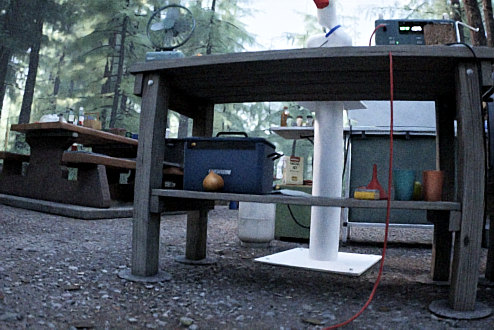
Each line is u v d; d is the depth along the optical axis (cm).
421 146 227.3
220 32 1697.3
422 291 119.0
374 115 236.5
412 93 139.6
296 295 116.6
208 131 174.3
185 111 166.4
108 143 446.8
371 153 238.1
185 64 126.7
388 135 250.3
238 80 140.8
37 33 1544.6
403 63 108.3
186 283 126.5
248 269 156.8
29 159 396.9
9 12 1385.8
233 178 132.4
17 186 373.1
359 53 106.9
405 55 102.2
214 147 135.2
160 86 133.9
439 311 92.4
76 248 169.1
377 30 130.6
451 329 79.5
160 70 131.4
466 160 95.2
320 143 183.1
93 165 334.0
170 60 129.0
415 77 120.0
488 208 125.0
